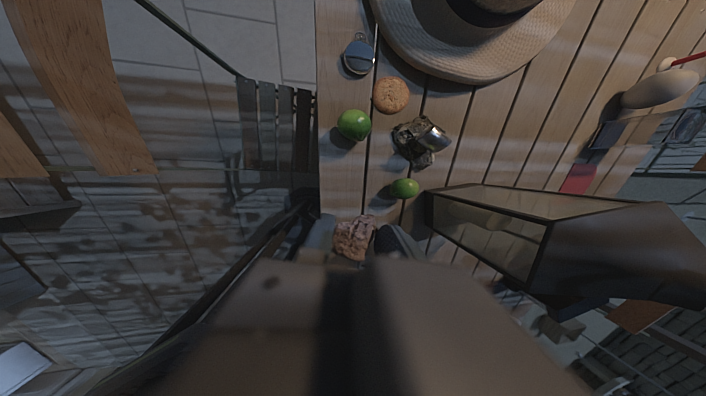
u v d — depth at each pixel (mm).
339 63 212
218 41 684
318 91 221
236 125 812
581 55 256
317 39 199
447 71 211
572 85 273
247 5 656
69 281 998
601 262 117
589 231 118
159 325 1249
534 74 256
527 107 276
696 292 96
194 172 867
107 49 210
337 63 212
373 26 203
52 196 754
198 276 1128
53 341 1149
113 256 979
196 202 930
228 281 327
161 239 983
